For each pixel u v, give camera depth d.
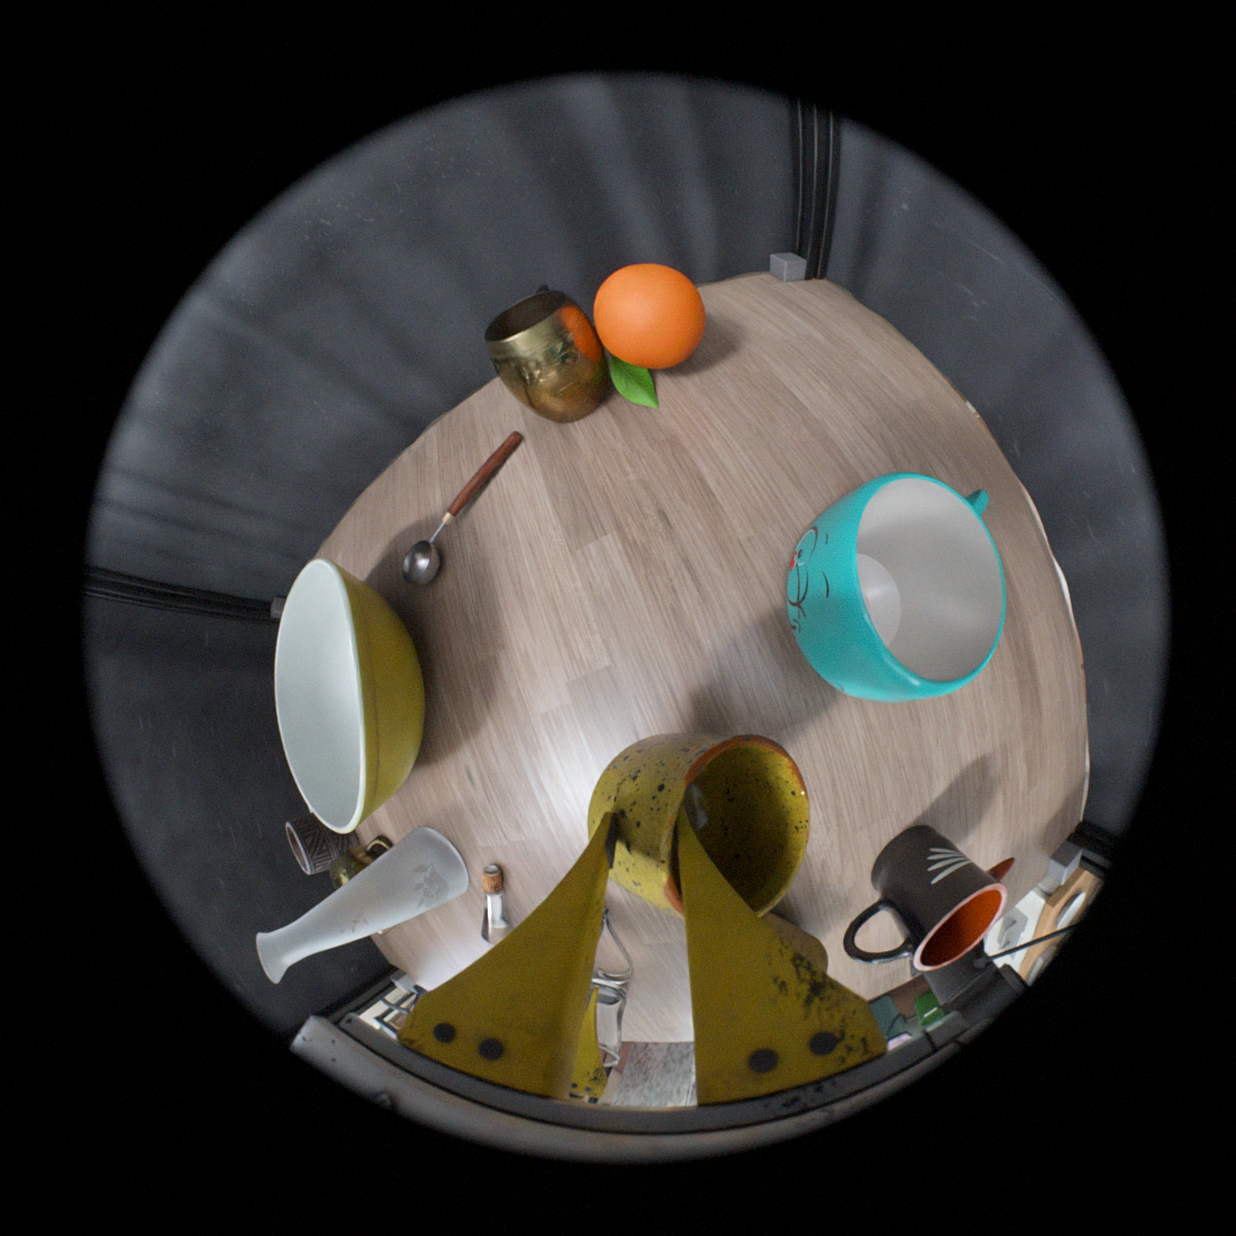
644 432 0.253
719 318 0.251
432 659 0.285
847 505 0.112
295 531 0.348
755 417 0.228
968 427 0.163
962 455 0.167
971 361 0.124
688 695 0.218
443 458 0.324
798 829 0.100
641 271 0.139
